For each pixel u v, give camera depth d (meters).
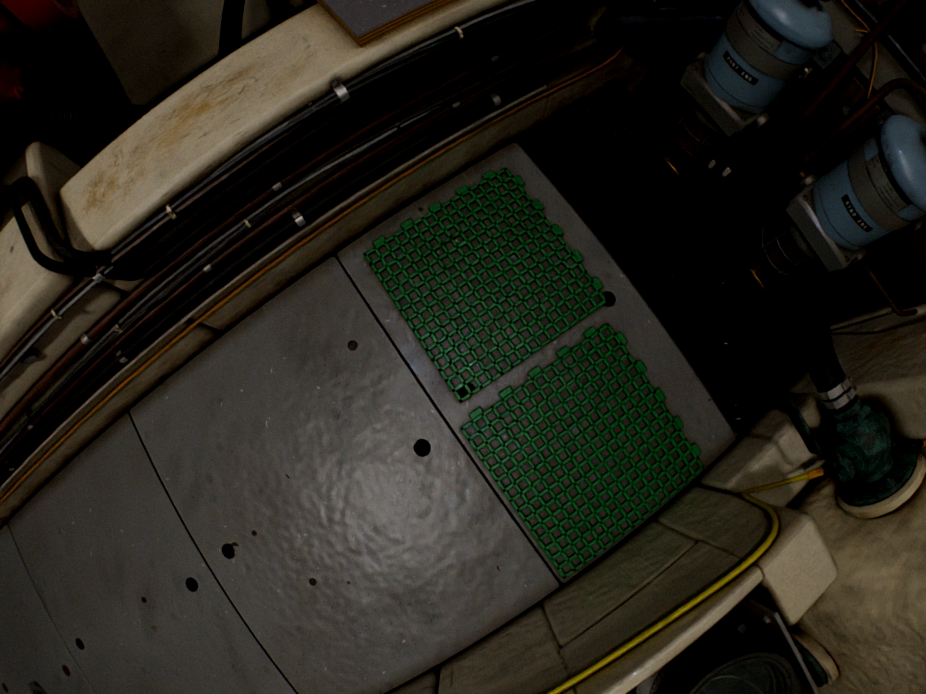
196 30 0.845
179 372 0.740
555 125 0.813
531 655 0.524
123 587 0.669
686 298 0.748
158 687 0.631
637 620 0.454
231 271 0.590
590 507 0.682
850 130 0.497
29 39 0.401
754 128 0.566
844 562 0.429
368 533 0.688
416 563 0.678
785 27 0.379
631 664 0.386
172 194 0.421
